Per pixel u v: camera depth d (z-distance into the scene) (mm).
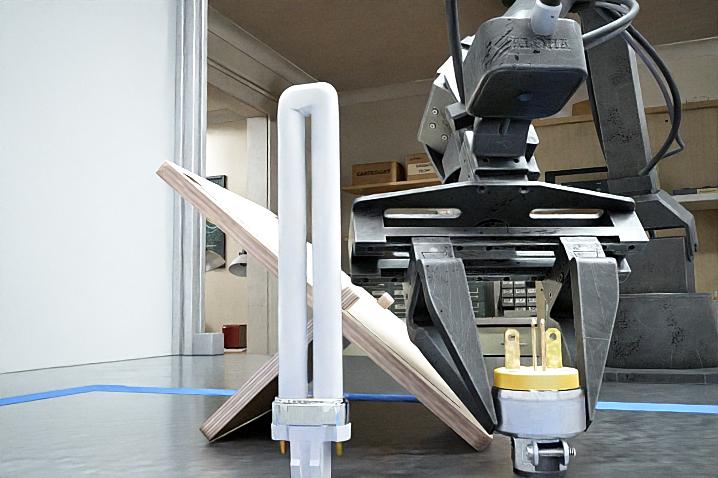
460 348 298
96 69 1025
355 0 3295
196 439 386
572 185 2007
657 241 708
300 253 276
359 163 4647
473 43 311
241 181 4990
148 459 335
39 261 907
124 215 1064
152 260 1120
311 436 263
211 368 868
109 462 330
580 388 289
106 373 820
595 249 338
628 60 679
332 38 3752
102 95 1034
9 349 857
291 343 271
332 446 360
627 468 301
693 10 3469
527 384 283
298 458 264
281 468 312
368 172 4370
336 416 263
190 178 403
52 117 941
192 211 1163
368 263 354
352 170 4414
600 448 344
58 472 311
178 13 1213
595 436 376
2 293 852
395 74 4344
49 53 943
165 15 1188
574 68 292
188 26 1202
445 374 316
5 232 861
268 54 3925
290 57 4023
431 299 306
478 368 296
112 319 1027
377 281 354
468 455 333
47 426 439
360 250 335
